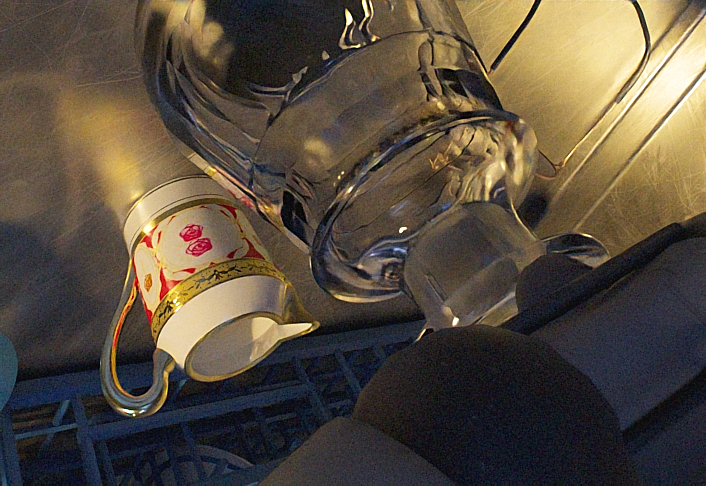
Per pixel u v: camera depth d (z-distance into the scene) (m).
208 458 0.484
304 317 0.336
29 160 0.318
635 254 0.066
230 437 0.573
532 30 0.430
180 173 0.368
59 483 0.496
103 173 0.344
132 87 0.319
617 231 0.616
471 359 0.051
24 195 0.330
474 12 0.395
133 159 0.347
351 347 0.554
